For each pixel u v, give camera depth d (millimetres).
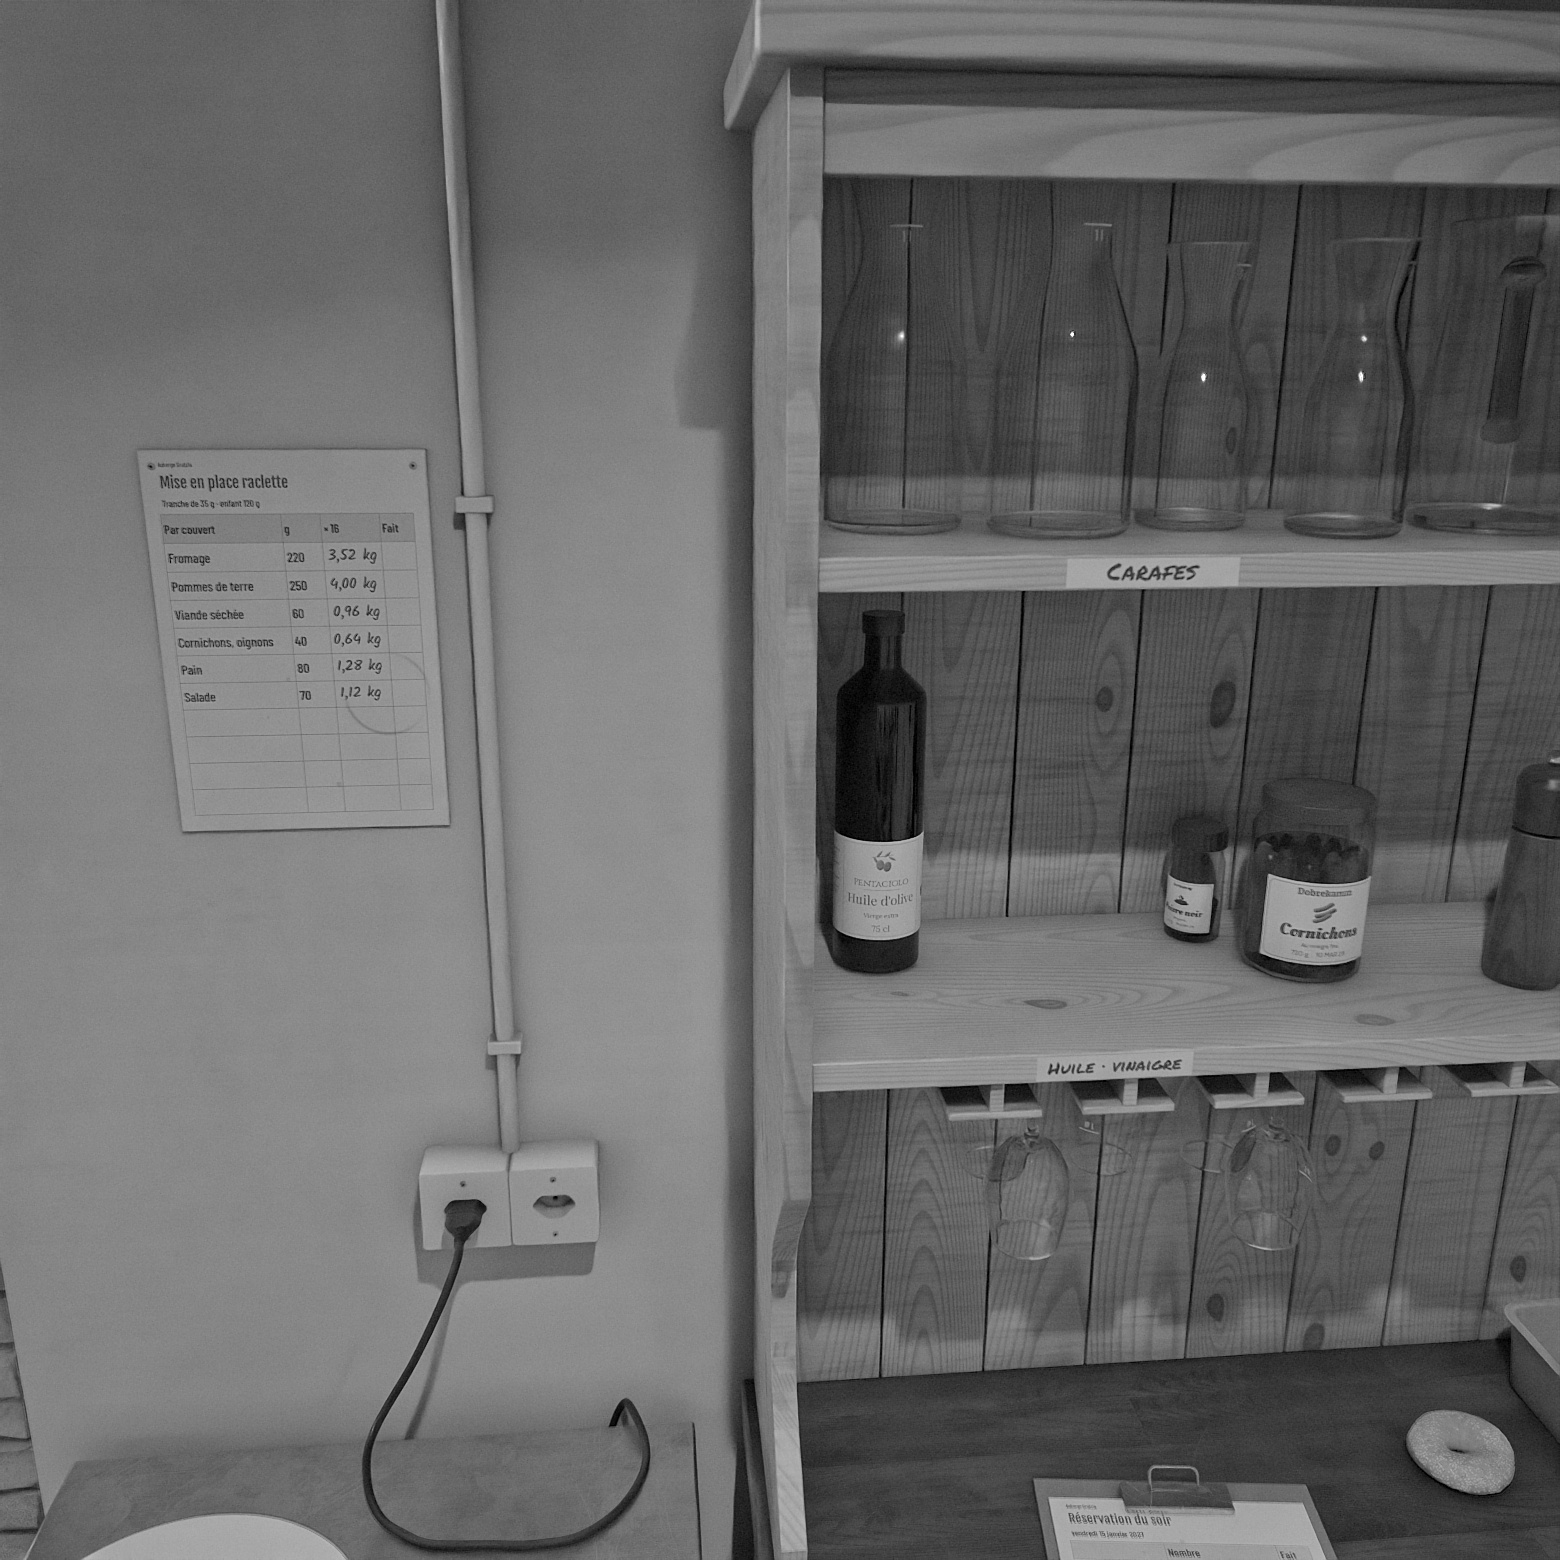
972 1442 1286
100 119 1017
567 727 1173
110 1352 1296
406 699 1150
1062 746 1201
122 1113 1232
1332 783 1132
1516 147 854
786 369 848
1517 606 1204
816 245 829
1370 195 1099
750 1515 1415
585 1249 1313
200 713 1137
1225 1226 1352
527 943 1223
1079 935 1200
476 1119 1265
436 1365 1332
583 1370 1349
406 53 1023
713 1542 1420
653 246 1075
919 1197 1312
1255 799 1232
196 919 1189
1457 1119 1343
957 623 1163
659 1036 1259
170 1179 1254
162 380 1069
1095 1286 1358
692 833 1209
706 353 1101
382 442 1097
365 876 1193
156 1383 1310
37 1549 1193
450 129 1023
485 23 1023
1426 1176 1358
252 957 1203
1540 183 862
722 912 1232
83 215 1033
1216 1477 1247
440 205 1054
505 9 1021
